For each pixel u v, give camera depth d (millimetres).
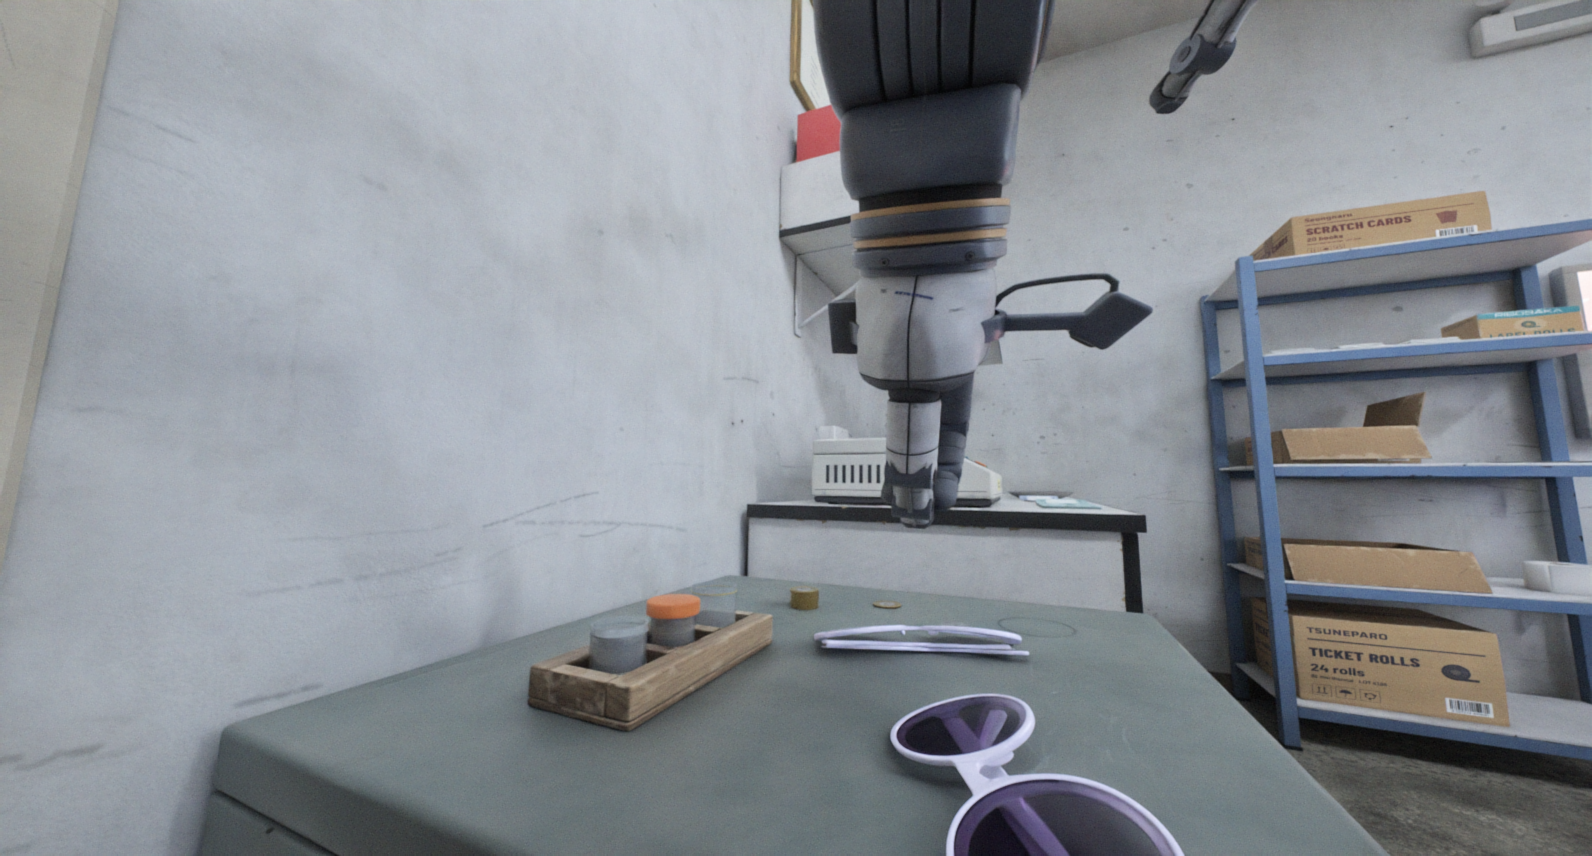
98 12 219
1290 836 171
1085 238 1813
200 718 247
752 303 775
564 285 454
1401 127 1503
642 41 562
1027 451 1805
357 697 274
